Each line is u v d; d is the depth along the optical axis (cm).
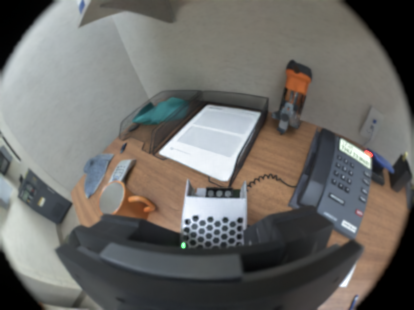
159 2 21.7
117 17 32.0
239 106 48.1
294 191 23.7
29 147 26.8
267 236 5.1
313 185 18.7
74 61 32.5
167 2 22.9
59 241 90.7
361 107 16.8
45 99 28.3
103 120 60.3
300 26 14.7
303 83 23.2
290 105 27.8
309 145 30.1
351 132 24.5
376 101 10.6
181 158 37.0
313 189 18.5
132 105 71.8
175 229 26.0
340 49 11.4
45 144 35.2
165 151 40.4
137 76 66.0
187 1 21.6
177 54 43.7
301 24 13.9
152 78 62.5
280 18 16.1
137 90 70.3
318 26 11.0
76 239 56.8
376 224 8.6
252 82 38.7
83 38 28.6
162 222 27.6
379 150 16.3
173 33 35.5
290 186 24.4
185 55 42.6
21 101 15.8
